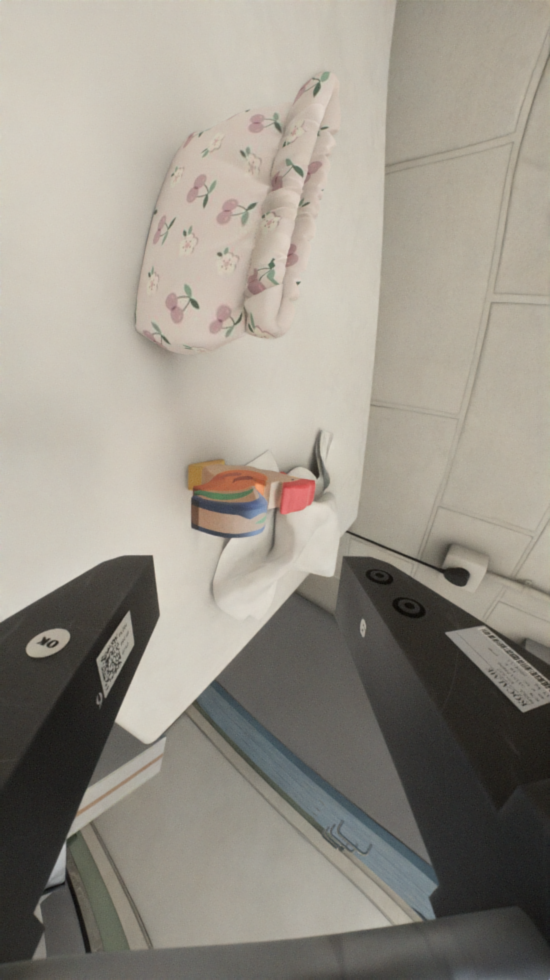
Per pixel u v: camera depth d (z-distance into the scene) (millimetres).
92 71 102
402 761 51
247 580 289
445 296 420
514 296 362
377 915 1029
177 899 1120
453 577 589
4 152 94
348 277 319
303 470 349
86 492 176
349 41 199
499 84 262
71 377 148
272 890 1133
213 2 125
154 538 229
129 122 119
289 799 1453
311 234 115
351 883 1126
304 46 171
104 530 193
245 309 126
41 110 96
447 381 483
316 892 1113
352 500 575
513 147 279
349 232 292
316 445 380
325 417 381
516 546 531
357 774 671
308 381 324
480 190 320
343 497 529
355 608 83
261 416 282
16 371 128
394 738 55
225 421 248
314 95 93
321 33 177
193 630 307
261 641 1022
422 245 402
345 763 696
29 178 102
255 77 154
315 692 860
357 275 333
